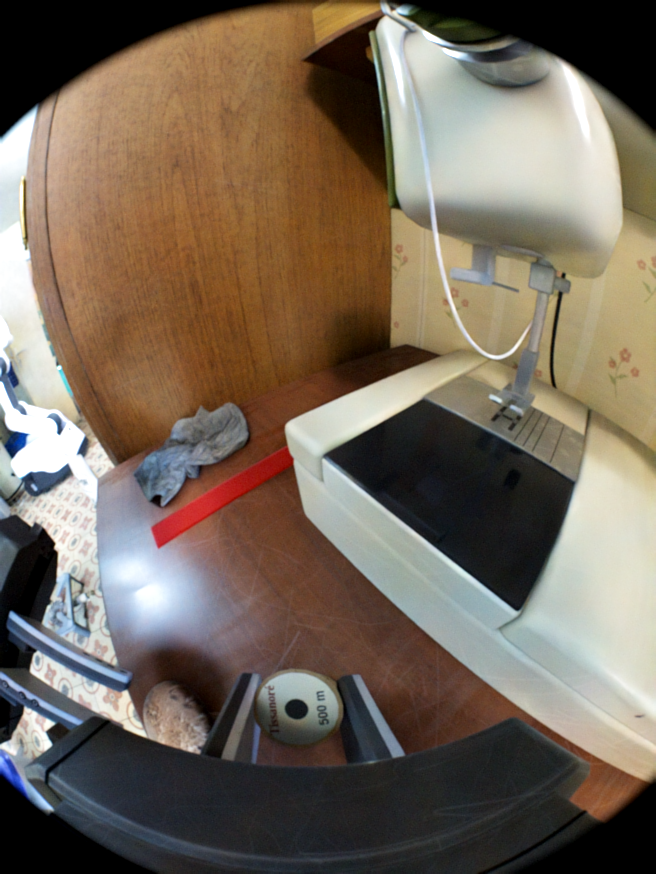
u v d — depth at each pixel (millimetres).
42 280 103
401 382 146
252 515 176
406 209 59
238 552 154
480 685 83
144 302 198
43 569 68
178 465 210
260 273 262
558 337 233
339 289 343
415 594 93
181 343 250
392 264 374
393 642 109
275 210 221
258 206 207
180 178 134
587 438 101
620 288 128
